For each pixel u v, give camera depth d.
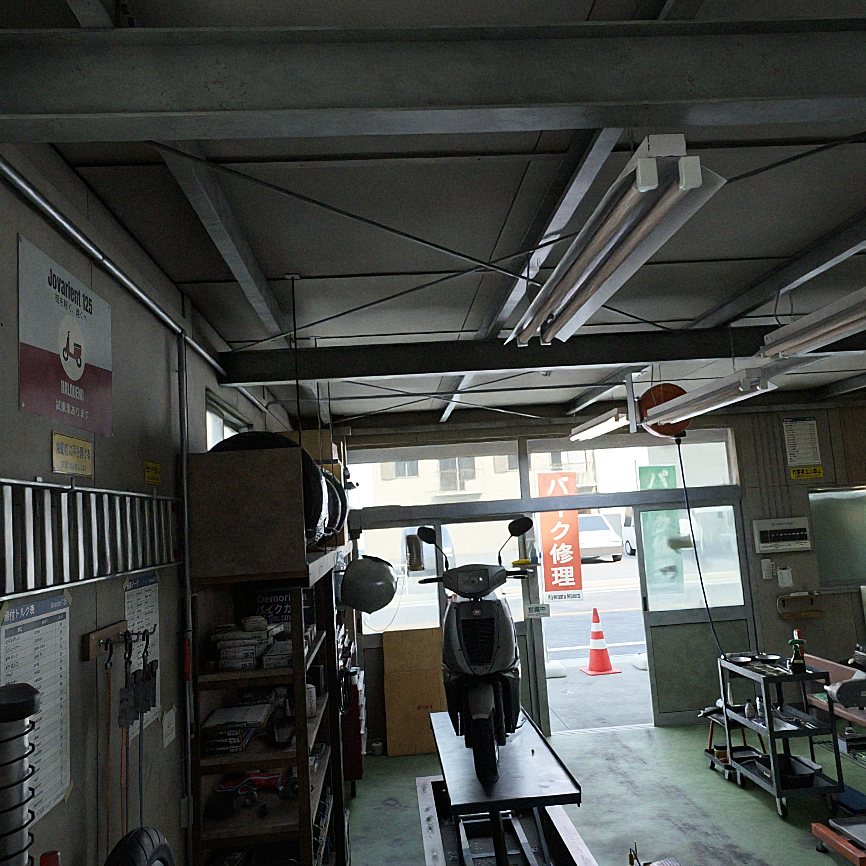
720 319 3.637
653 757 5.549
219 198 1.981
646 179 1.347
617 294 3.279
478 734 3.748
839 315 2.552
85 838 1.706
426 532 4.553
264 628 2.699
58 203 1.742
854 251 2.593
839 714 4.925
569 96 1.288
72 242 1.821
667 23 1.280
